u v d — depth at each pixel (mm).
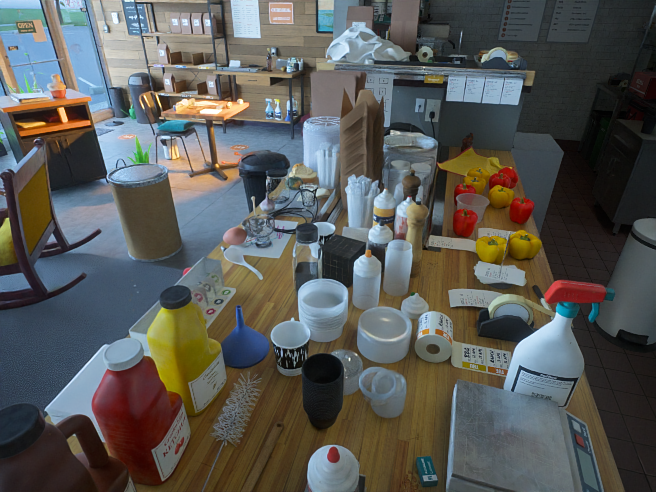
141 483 679
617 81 5102
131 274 3066
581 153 5615
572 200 4320
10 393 2132
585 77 5305
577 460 679
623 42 5030
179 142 5977
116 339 2477
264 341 952
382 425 787
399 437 765
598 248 3474
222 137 6215
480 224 1507
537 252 1282
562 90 5440
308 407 746
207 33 6054
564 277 3100
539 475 640
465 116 2236
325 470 542
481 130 2249
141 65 6818
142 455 637
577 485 640
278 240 1393
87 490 503
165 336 712
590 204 4238
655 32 4040
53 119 4204
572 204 4238
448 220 1532
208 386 795
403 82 2072
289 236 1417
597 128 5223
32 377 2223
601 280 3073
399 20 2373
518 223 1516
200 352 748
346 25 2453
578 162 5363
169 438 669
